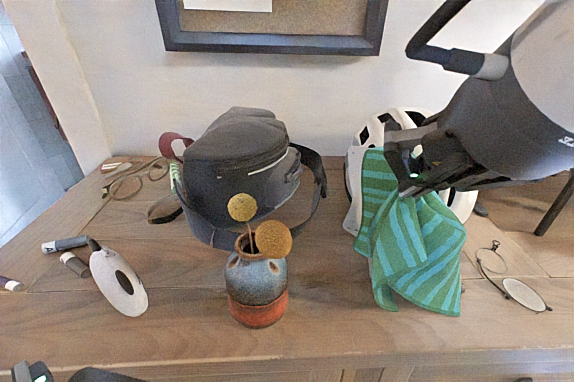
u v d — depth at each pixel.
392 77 0.571
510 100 0.129
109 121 0.589
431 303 0.312
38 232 0.408
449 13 0.110
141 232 0.414
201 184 0.366
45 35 0.484
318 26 0.502
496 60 0.129
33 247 0.383
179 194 0.350
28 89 1.702
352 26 0.505
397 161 0.212
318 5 0.484
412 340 0.287
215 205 0.376
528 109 0.124
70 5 0.479
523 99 0.124
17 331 0.286
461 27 0.528
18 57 1.632
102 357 0.266
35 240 0.394
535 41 0.116
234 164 0.358
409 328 0.297
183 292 0.328
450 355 0.284
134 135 0.608
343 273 0.359
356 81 0.571
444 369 0.332
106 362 0.262
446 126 0.171
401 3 0.502
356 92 0.583
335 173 0.583
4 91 1.435
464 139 0.159
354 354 0.275
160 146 0.371
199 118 0.596
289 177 0.410
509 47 0.131
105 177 0.539
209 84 0.559
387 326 0.299
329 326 0.297
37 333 0.284
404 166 0.218
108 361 0.263
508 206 0.497
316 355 0.272
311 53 0.507
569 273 0.370
